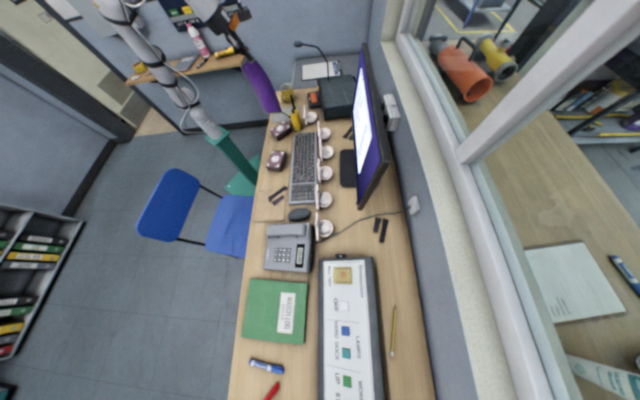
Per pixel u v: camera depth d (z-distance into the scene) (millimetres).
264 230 757
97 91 1859
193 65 1244
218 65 1198
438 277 499
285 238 689
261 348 574
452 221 499
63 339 1252
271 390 513
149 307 1320
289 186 837
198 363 1138
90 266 1510
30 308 1311
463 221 496
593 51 221
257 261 704
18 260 1384
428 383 495
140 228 702
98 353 1197
